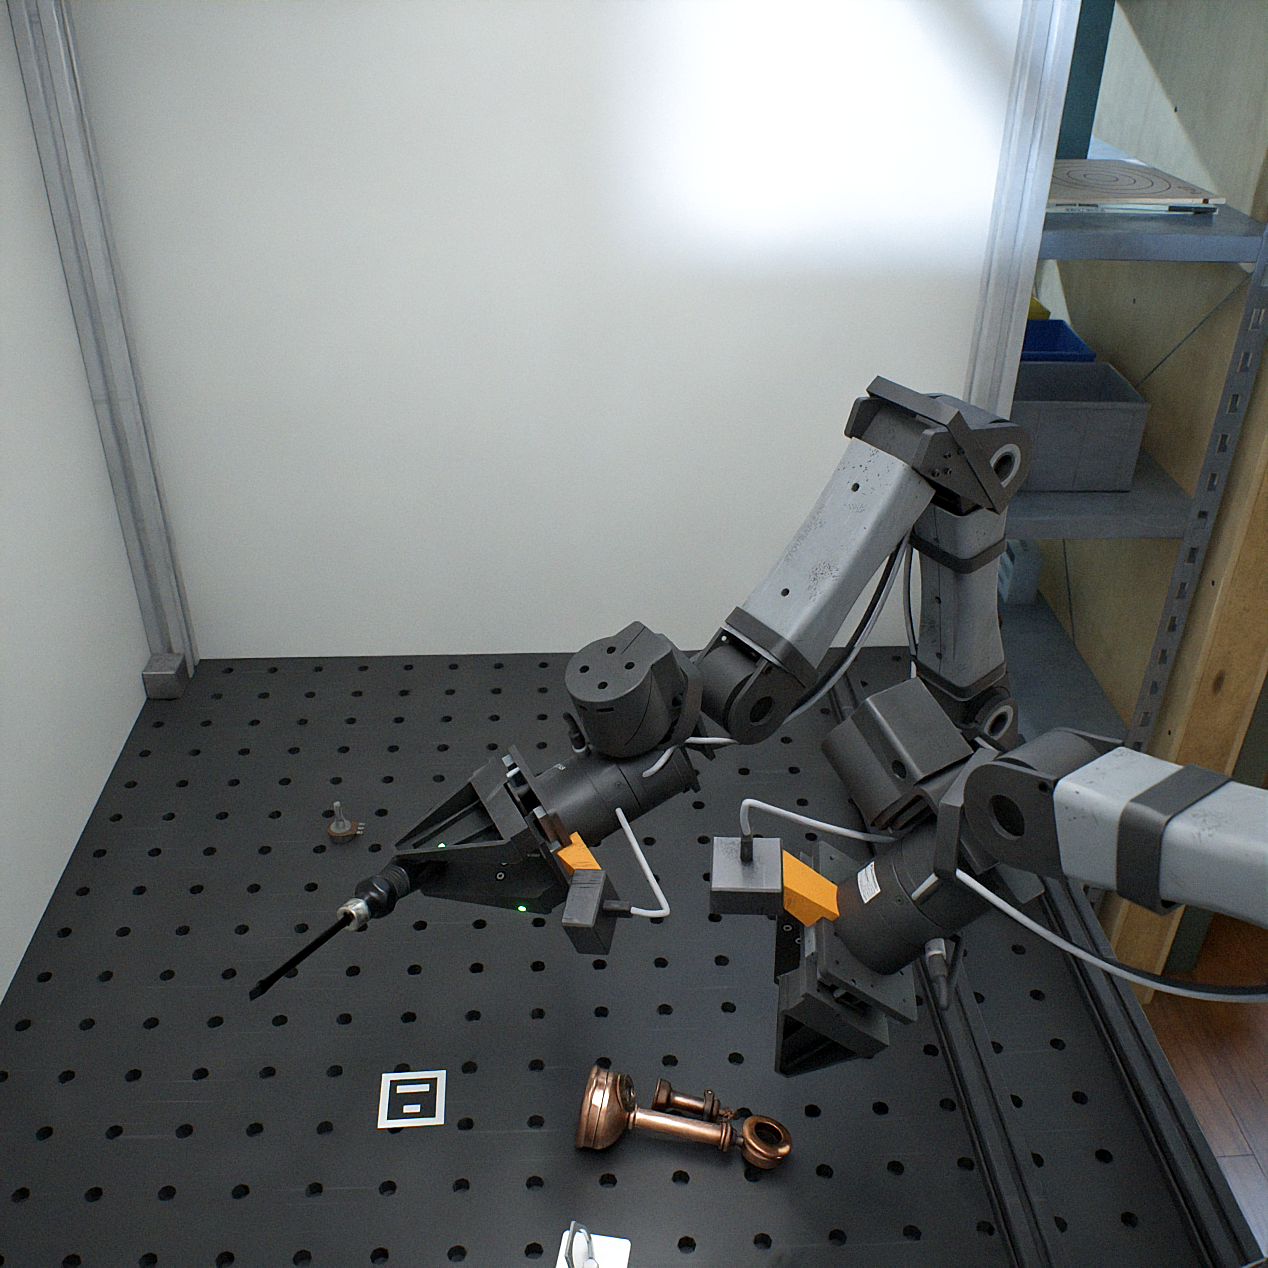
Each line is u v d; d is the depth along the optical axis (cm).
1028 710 174.5
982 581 96.7
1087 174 145.2
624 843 114.9
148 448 124.7
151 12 104.6
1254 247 129.8
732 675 87.8
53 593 109.4
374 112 110.1
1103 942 100.5
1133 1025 93.7
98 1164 85.2
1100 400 160.6
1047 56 107.5
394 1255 80.1
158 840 114.2
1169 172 160.5
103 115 108.8
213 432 125.7
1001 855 62.4
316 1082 91.6
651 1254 80.4
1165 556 164.5
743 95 111.0
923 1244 81.1
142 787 120.7
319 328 120.5
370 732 129.0
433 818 84.9
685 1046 95.0
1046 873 60.1
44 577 107.6
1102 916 186.1
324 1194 83.7
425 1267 79.4
